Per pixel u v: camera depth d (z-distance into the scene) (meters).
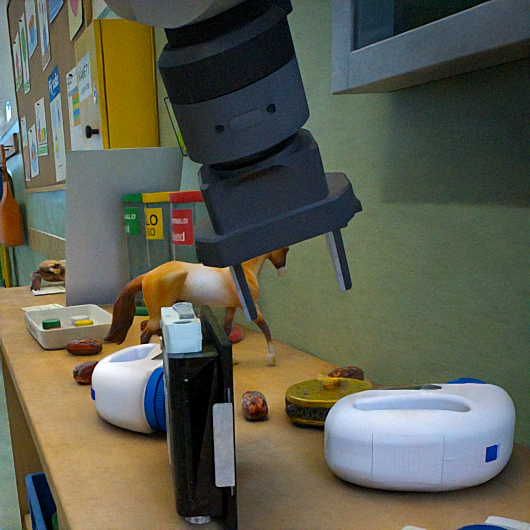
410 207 0.651
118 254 1.298
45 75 2.607
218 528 0.449
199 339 0.428
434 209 0.619
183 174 1.264
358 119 0.714
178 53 0.441
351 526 0.440
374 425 0.465
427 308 0.647
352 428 0.472
